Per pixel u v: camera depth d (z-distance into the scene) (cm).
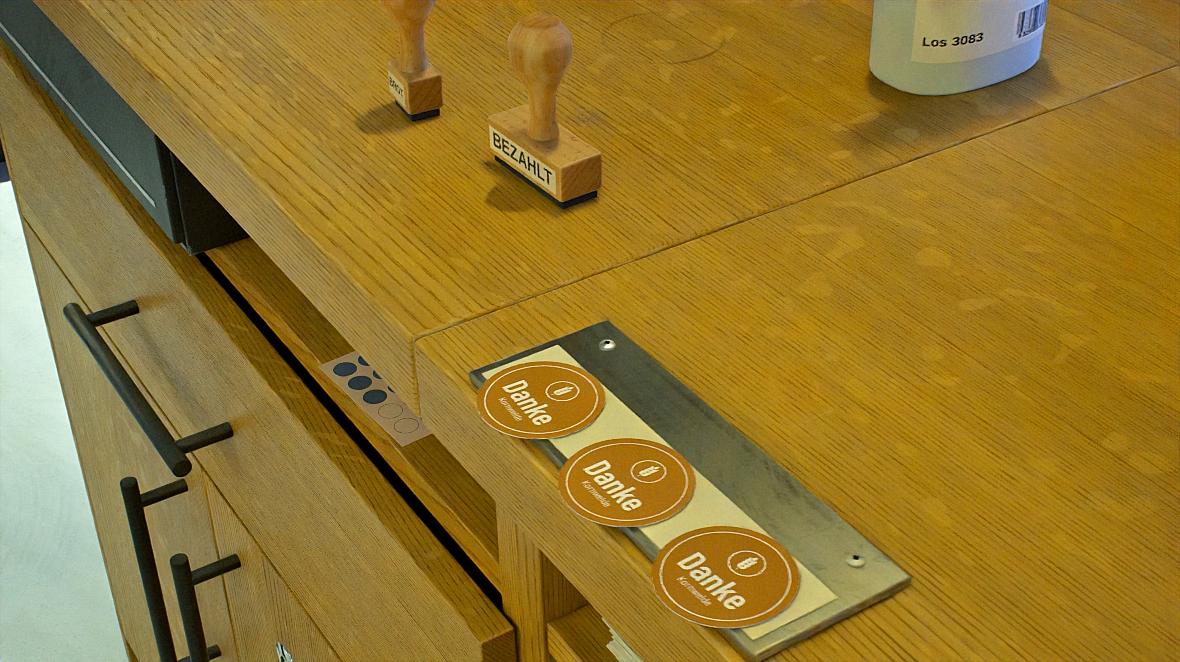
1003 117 76.5
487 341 62.2
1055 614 49.9
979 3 75.9
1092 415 57.9
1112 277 65.2
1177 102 77.5
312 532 91.2
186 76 81.3
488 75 80.9
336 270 67.3
